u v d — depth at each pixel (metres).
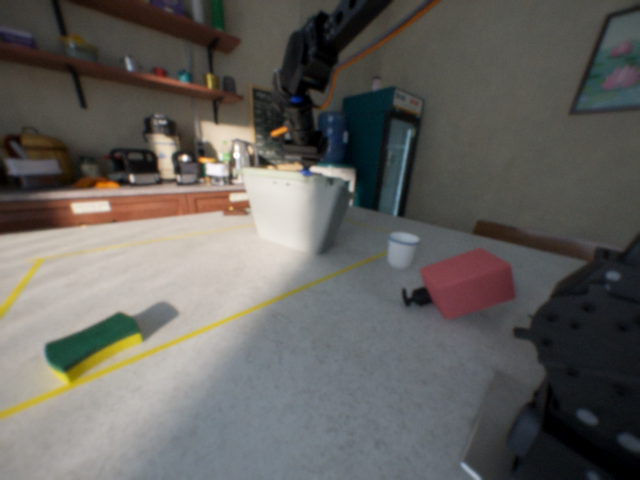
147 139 1.310
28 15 0.946
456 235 0.911
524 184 1.655
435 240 0.838
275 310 0.412
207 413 0.243
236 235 0.788
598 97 1.330
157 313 0.390
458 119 1.898
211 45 1.325
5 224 0.766
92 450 0.209
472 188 1.912
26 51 0.849
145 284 0.472
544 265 0.665
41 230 0.826
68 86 1.068
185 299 0.430
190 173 1.159
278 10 1.556
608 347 0.149
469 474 0.201
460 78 1.835
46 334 0.335
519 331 0.186
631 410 0.145
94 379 0.273
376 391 0.275
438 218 2.174
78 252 0.601
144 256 0.597
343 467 0.206
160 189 1.007
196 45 1.328
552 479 0.174
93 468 0.197
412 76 2.118
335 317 0.401
